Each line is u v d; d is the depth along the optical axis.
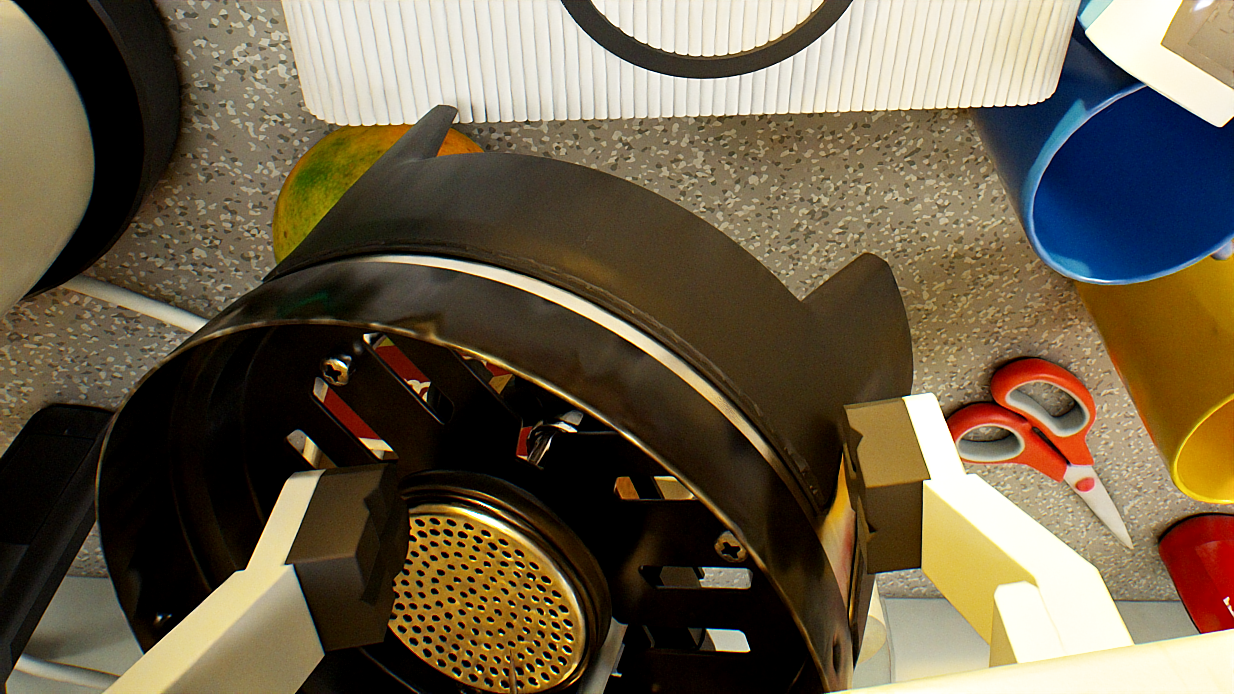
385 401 0.153
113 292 0.322
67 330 0.348
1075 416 0.457
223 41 0.295
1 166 0.228
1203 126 0.291
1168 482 0.513
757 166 0.352
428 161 0.156
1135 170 0.307
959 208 0.378
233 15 0.291
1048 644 0.100
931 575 0.127
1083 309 0.423
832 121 0.346
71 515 0.330
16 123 0.234
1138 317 0.350
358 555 0.118
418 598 0.146
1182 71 0.196
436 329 0.113
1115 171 0.311
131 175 0.288
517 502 0.137
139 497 0.149
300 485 0.128
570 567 0.136
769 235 0.371
